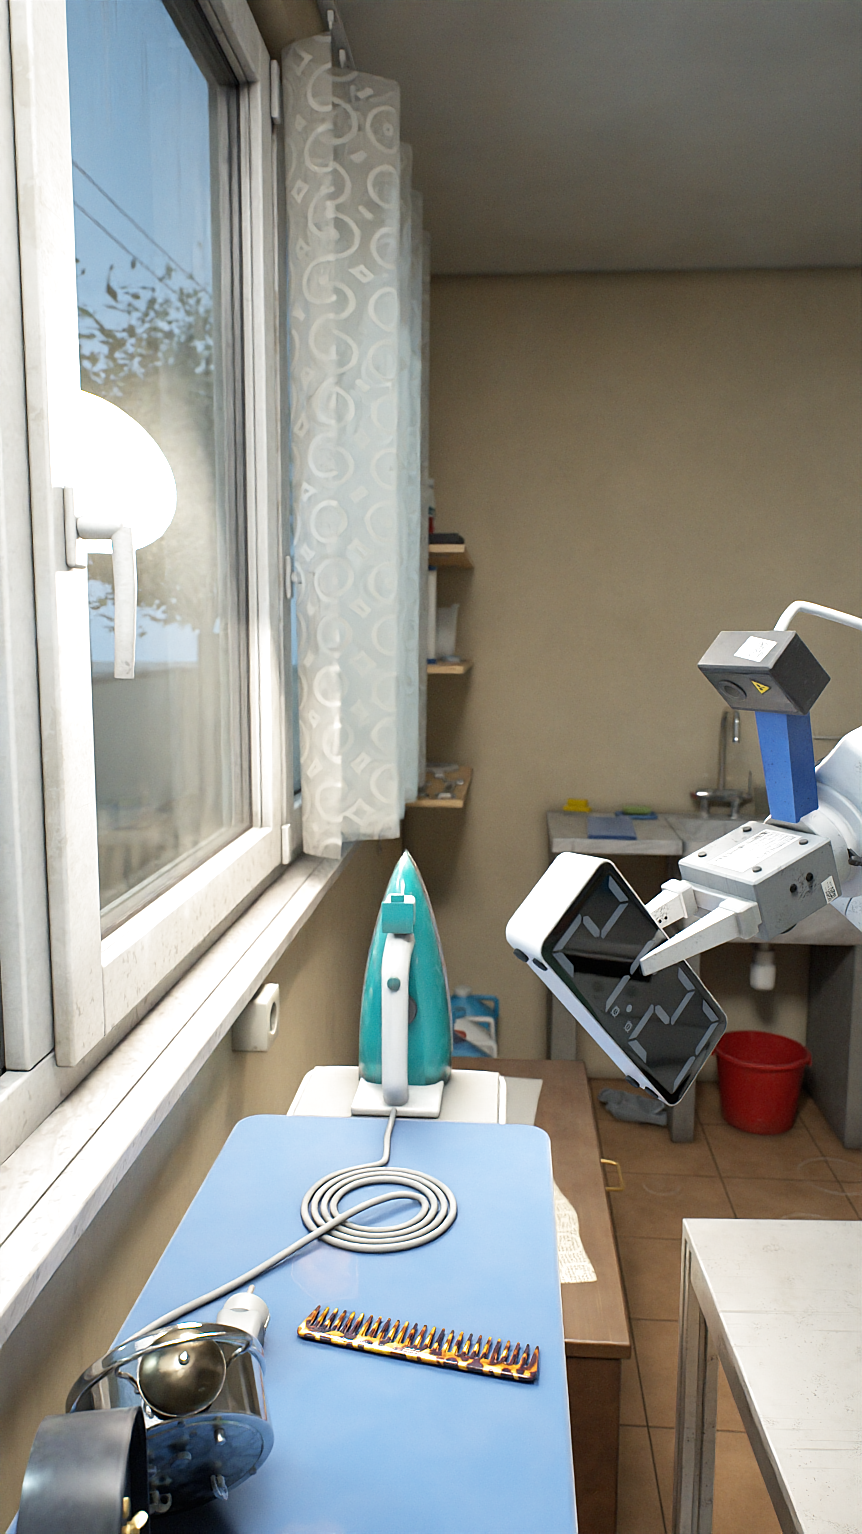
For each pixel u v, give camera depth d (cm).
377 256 171.7
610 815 320.3
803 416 307.4
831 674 316.1
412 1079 123.5
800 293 303.2
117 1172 83.1
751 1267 117.6
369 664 180.9
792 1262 118.6
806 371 305.8
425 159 233.5
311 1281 87.3
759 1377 100.3
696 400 309.1
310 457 164.4
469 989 321.4
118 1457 50.2
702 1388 126.7
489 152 229.9
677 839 283.8
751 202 256.1
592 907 60.6
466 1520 63.9
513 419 313.6
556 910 59.8
